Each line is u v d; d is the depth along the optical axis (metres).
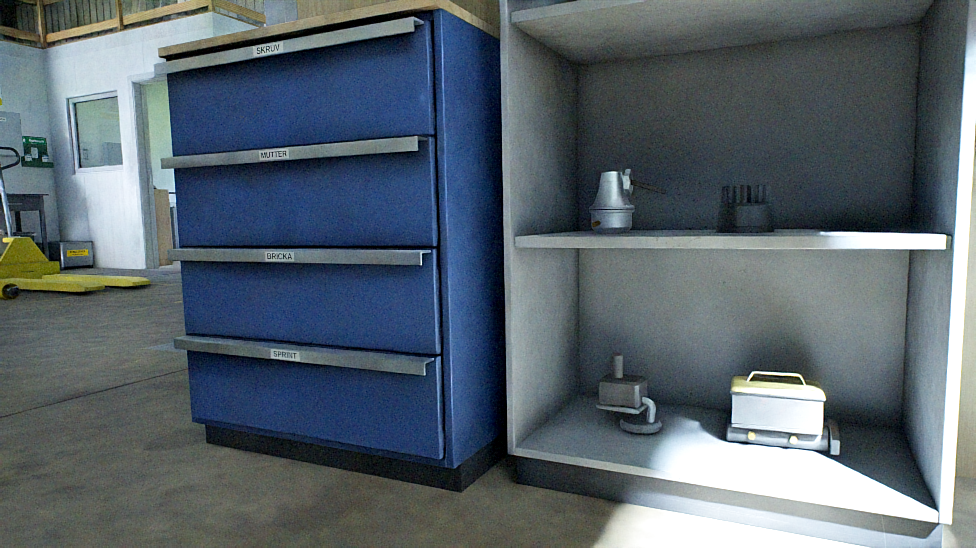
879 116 1.226
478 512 1.130
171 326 3.206
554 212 1.364
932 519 0.919
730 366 1.394
